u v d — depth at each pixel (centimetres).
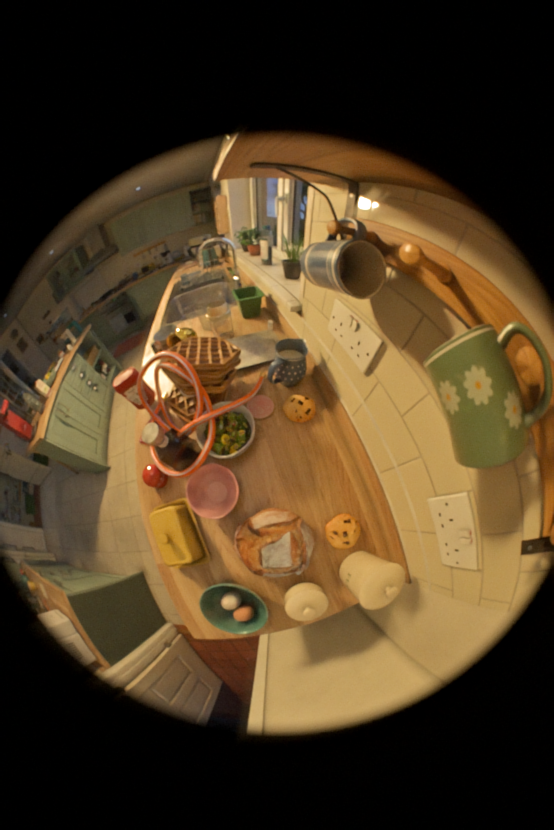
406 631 21.0
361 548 34.0
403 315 16.4
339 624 58.3
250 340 56.5
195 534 33.9
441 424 16.9
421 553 22.4
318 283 18.0
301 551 29.2
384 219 7.5
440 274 6.5
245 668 53.0
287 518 32.5
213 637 22.4
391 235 8.3
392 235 8.1
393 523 30.8
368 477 38.0
